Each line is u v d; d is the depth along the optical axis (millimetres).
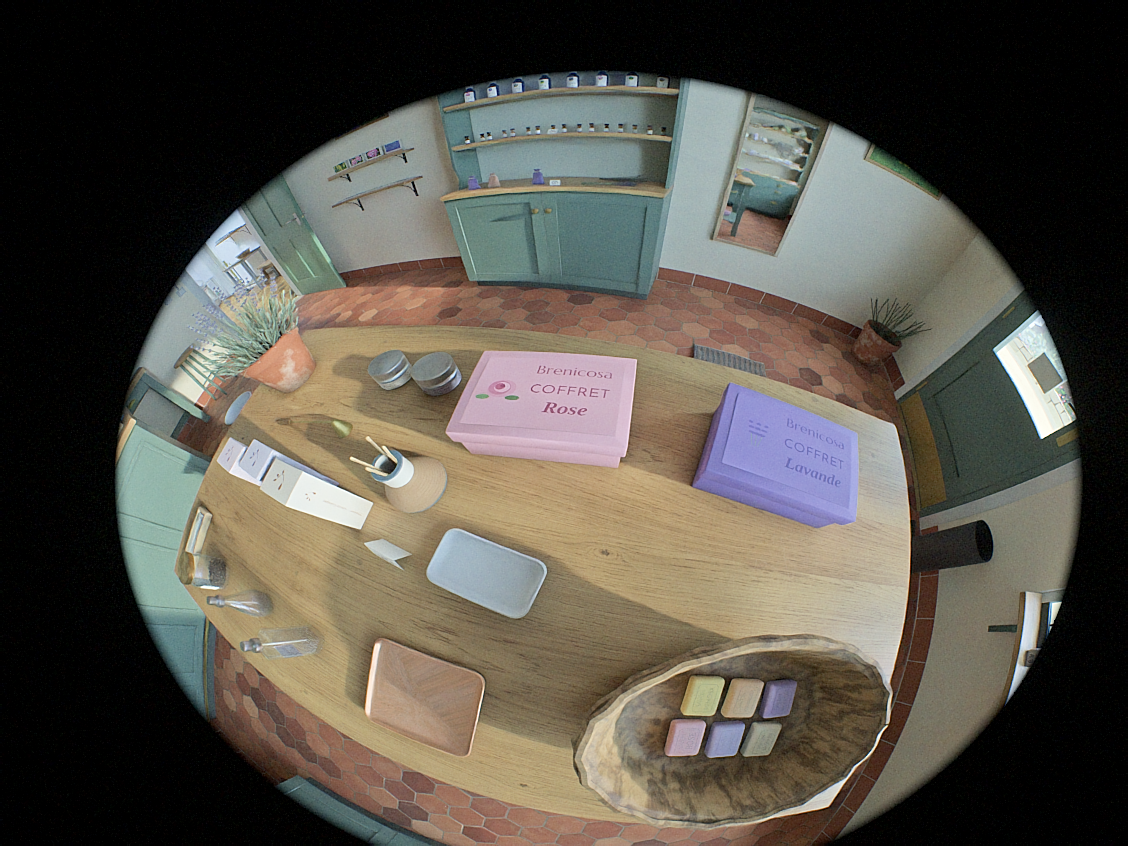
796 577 336
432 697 267
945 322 954
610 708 198
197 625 656
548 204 1061
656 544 353
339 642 286
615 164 972
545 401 342
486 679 286
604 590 332
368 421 417
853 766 149
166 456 542
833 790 188
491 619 315
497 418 332
